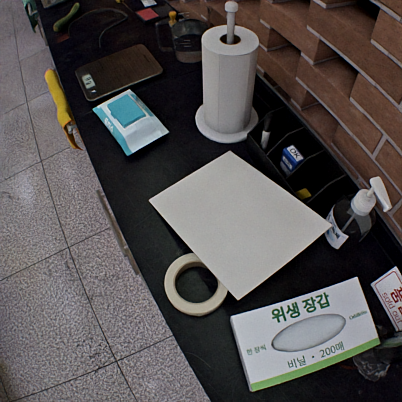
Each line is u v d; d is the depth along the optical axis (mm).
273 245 573
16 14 2913
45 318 1446
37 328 1420
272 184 671
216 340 573
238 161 738
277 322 547
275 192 655
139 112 758
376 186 491
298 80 701
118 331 1426
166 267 642
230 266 563
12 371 1306
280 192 652
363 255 641
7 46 2582
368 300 595
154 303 1490
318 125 730
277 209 625
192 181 723
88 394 1277
